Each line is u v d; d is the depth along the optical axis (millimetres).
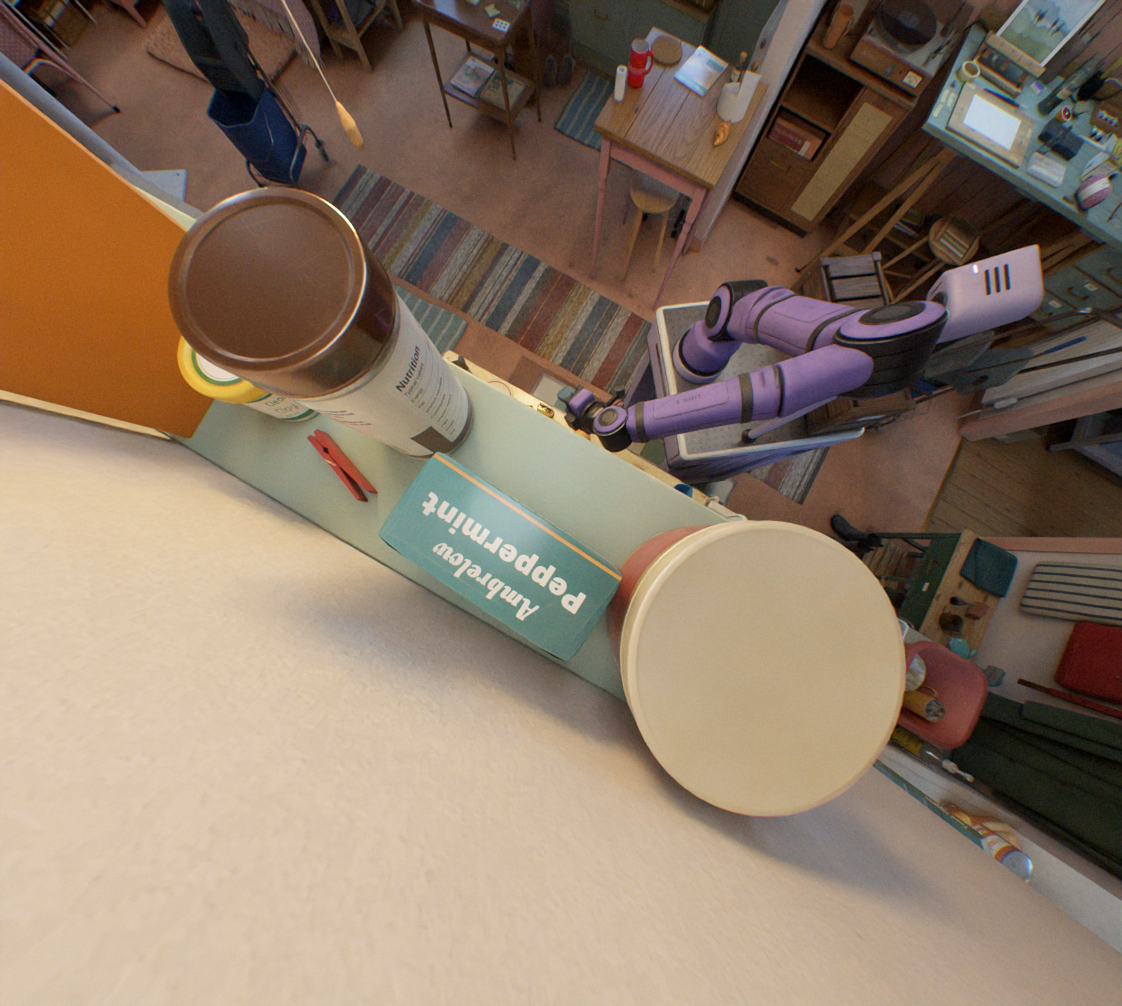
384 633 156
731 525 152
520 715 152
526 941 72
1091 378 1438
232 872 58
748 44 1697
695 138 1173
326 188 1924
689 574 149
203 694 84
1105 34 1100
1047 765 1004
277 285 107
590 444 241
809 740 145
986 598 1352
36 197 134
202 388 182
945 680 932
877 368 354
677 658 146
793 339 479
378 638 150
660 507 239
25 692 64
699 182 1178
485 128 1980
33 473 124
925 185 1362
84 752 61
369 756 94
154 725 72
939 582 1383
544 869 90
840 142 1515
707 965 87
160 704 77
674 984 78
